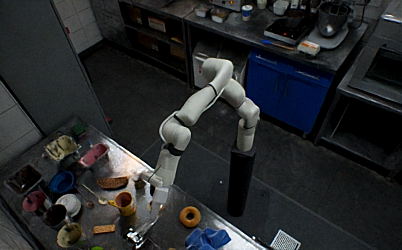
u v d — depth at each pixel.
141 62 3.744
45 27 1.465
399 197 2.266
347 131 2.547
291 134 2.767
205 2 2.819
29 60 1.475
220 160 2.611
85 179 1.507
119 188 1.457
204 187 2.433
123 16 3.330
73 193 1.455
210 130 2.867
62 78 1.679
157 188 0.893
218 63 0.996
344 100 2.812
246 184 1.833
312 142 2.686
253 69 2.519
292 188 2.377
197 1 2.845
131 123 3.003
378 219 2.158
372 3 2.157
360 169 2.459
